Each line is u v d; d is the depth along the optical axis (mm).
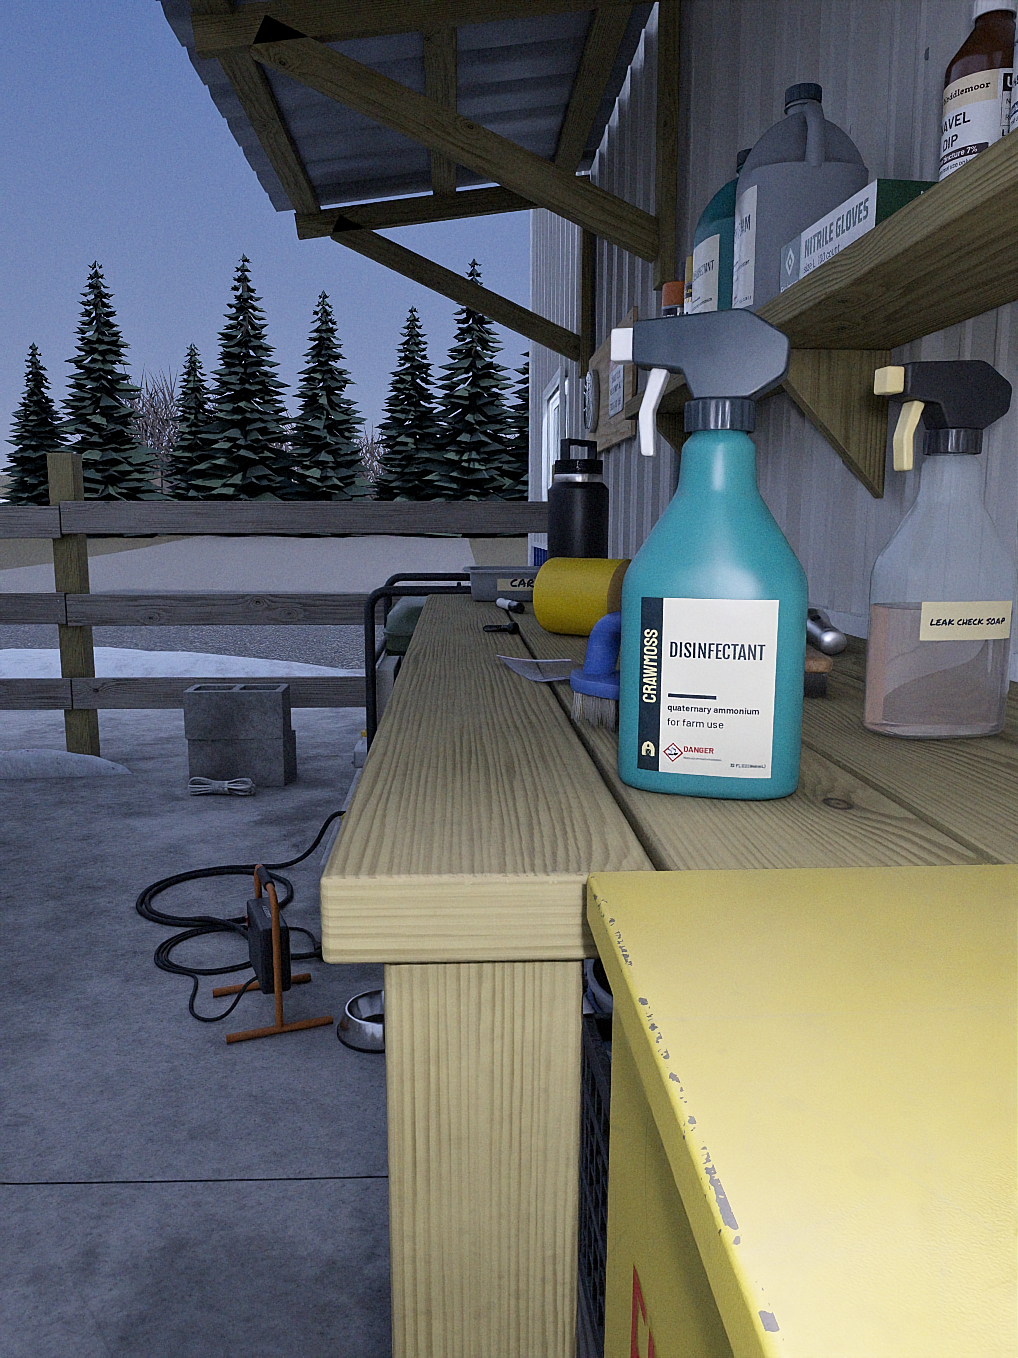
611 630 709
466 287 3876
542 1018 446
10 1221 1487
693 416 520
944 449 664
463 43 2684
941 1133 207
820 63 1497
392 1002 441
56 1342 1263
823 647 1128
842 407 1217
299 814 3618
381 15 2302
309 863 3096
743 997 268
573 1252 467
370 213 3815
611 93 3155
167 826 3468
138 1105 1796
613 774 591
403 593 2623
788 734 523
